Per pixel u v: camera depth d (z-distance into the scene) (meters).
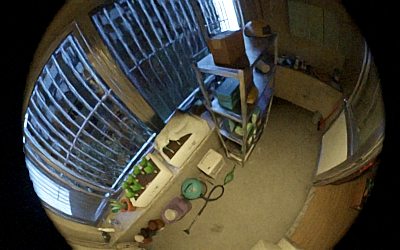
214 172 1.407
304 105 1.660
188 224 1.286
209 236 1.094
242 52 0.535
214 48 0.472
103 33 0.354
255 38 0.672
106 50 0.429
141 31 0.539
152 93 0.830
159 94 0.882
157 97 0.878
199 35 0.898
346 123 0.561
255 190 1.359
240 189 1.443
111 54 0.471
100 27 0.313
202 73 1.147
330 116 1.213
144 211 0.752
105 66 0.475
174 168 0.951
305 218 0.734
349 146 0.417
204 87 0.710
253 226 1.026
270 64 0.967
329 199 0.656
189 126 0.923
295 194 1.067
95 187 0.620
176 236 1.166
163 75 0.837
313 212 0.715
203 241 1.051
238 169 1.637
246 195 1.359
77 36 0.221
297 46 1.270
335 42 0.479
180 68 0.926
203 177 1.724
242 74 0.426
